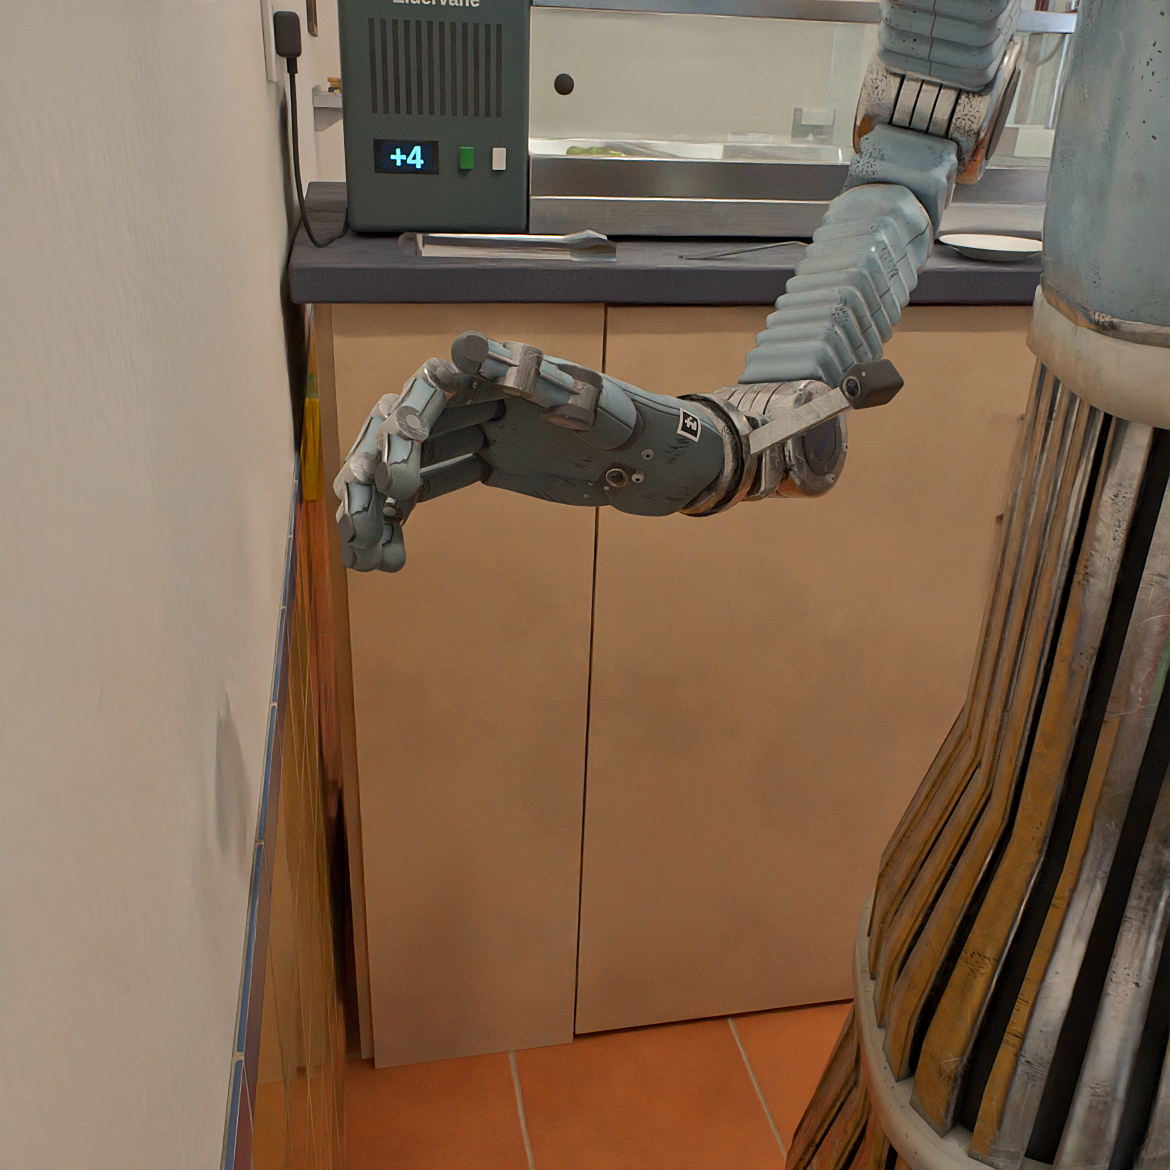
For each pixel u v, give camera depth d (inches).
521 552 50.31
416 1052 61.69
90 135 11.92
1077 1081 23.76
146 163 15.25
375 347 45.23
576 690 53.93
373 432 17.88
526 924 59.42
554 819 56.90
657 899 60.50
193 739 16.75
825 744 58.33
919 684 57.90
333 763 72.25
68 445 10.36
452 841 56.21
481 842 56.59
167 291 16.46
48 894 9.01
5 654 8.25
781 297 27.07
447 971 59.70
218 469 21.41
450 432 20.03
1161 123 17.96
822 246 27.60
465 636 51.52
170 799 14.61
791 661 55.71
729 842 59.83
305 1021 35.34
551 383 18.46
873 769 59.68
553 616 52.00
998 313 50.03
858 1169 29.24
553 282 44.77
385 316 44.80
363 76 45.99
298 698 40.07
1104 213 19.36
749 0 47.68
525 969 60.73
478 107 47.31
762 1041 64.35
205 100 22.35
